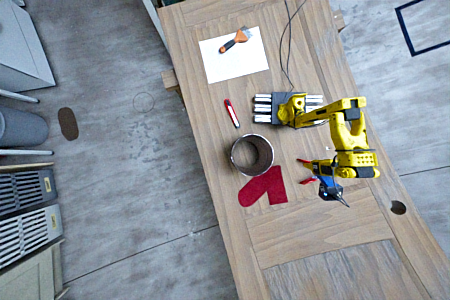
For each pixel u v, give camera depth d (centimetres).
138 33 141.0
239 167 54.4
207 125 59.1
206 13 63.0
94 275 124.2
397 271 55.6
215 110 60.6
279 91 61.1
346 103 31.4
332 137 33.1
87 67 138.5
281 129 59.8
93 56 139.3
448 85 134.8
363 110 59.2
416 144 131.1
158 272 123.8
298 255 55.0
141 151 131.9
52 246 118.5
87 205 128.5
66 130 133.7
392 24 139.5
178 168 130.4
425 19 139.4
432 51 137.2
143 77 137.6
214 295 122.2
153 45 140.1
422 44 137.8
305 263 55.7
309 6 62.8
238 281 54.4
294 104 49.8
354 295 55.0
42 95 136.4
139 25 141.6
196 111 59.6
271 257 54.9
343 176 31.2
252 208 57.3
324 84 60.5
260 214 56.3
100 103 135.7
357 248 56.1
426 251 55.2
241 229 55.7
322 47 61.4
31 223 112.3
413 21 139.4
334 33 61.8
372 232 55.6
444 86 134.8
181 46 61.9
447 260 55.1
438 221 126.4
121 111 135.0
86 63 138.8
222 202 56.6
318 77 61.5
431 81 135.2
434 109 133.3
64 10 142.5
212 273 123.4
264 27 63.4
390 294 55.1
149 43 140.2
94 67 138.5
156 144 132.4
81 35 140.8
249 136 52.1
